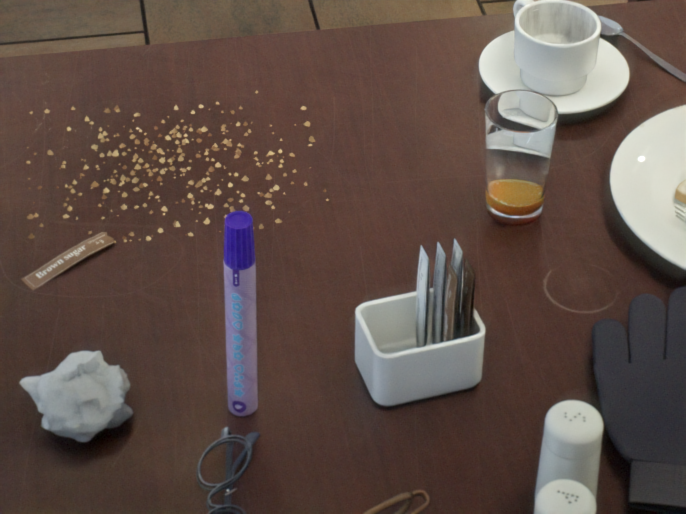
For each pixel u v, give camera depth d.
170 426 1.333
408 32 1.791
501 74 1.706
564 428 1.216
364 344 1.349
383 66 1.740
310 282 1.473
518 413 1.347
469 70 1.735
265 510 1.264
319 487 1.283
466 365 1.350
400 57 1.753
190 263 1.491
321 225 1.535
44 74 1.723
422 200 1.565
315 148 1.628
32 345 1.405
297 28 3.174
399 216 1.546
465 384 1.361
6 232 1.522
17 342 1.408
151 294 1.458
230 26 3.177
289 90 1.704
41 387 1.304
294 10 3.223
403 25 1.802
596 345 1.384
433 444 1.320
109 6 3.230
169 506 1.266
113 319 1.432
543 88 1.685
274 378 1.377
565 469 1.224
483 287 1.469
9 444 1.315
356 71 1.732
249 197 1.567
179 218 1.541
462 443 1.321
